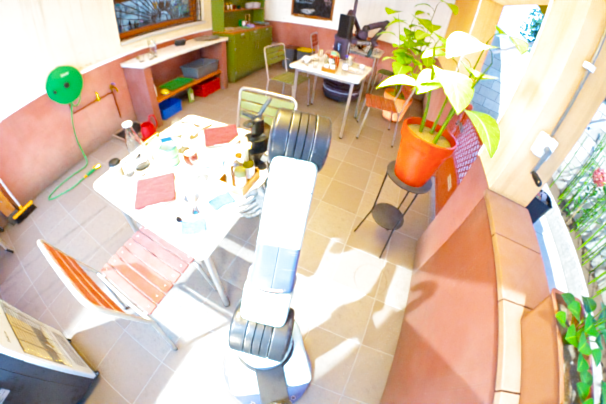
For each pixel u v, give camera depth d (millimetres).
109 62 2063
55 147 1856
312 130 363
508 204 887
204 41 2845
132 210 916
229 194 989
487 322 614
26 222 1554
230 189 1017
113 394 900
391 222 1571
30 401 473
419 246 1715
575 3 339
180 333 1235
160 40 2550
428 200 2198
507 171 847
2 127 1222
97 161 2221
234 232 1779
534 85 673
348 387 1103
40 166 1747
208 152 1218
